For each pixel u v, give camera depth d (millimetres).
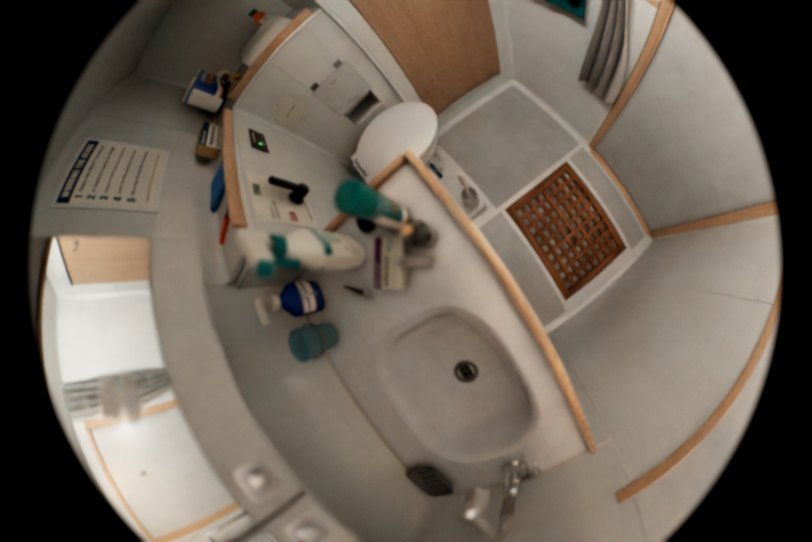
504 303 333
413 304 399
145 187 238
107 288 71
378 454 399
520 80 914
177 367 121
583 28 255
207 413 122
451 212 366
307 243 310
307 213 520
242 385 287
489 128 1077
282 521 89
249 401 278
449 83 860
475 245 352
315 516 117
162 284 145
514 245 1062
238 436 133
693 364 134
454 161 1177
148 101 227
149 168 252
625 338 445
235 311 363
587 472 190
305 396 379
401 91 799
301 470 254
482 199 1054
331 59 523
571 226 927
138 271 117
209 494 60
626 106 396
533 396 308
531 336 314
